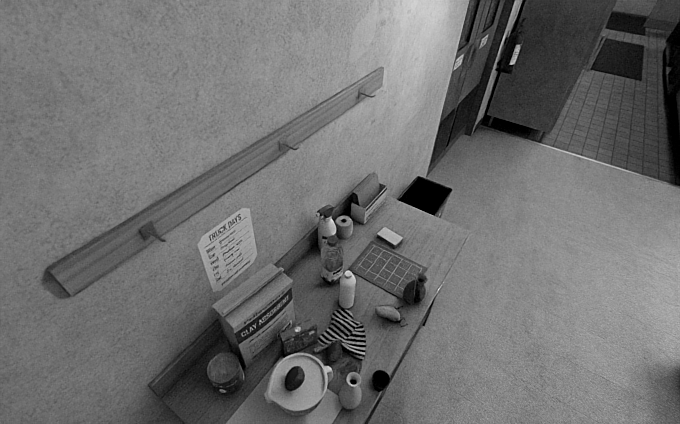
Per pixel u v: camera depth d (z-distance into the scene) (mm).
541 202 3440
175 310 1091
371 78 1507
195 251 1059
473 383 2148
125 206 805
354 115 1560
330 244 1385
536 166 3893
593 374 2219
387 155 2122
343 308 1459
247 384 1224
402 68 1790
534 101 4035
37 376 793
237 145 1027
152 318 1022
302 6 1020
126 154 758
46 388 824
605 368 2250
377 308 1376
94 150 699
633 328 2469
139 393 1107
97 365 923
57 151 646
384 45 1531
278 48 1008
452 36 2240
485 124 4547
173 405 1166
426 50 1965
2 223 620
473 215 3262
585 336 2409
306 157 1368
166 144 830
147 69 722
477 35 3027
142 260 908
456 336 2369
